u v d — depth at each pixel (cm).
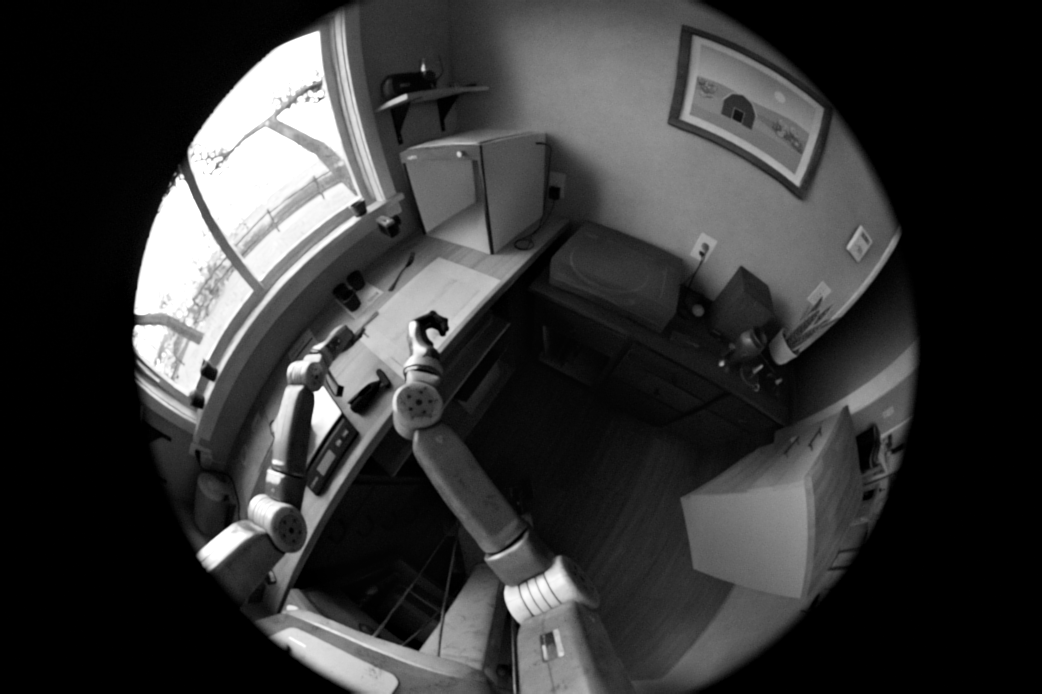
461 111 65.7
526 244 82.4
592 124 53.8
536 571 18.4
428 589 68.0
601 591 75.3
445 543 93.2
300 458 25.8
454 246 83.0
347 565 47.9
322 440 39.9
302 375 31.7
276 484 18.3
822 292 37.4
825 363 87.1
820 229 26.0
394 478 67.3
